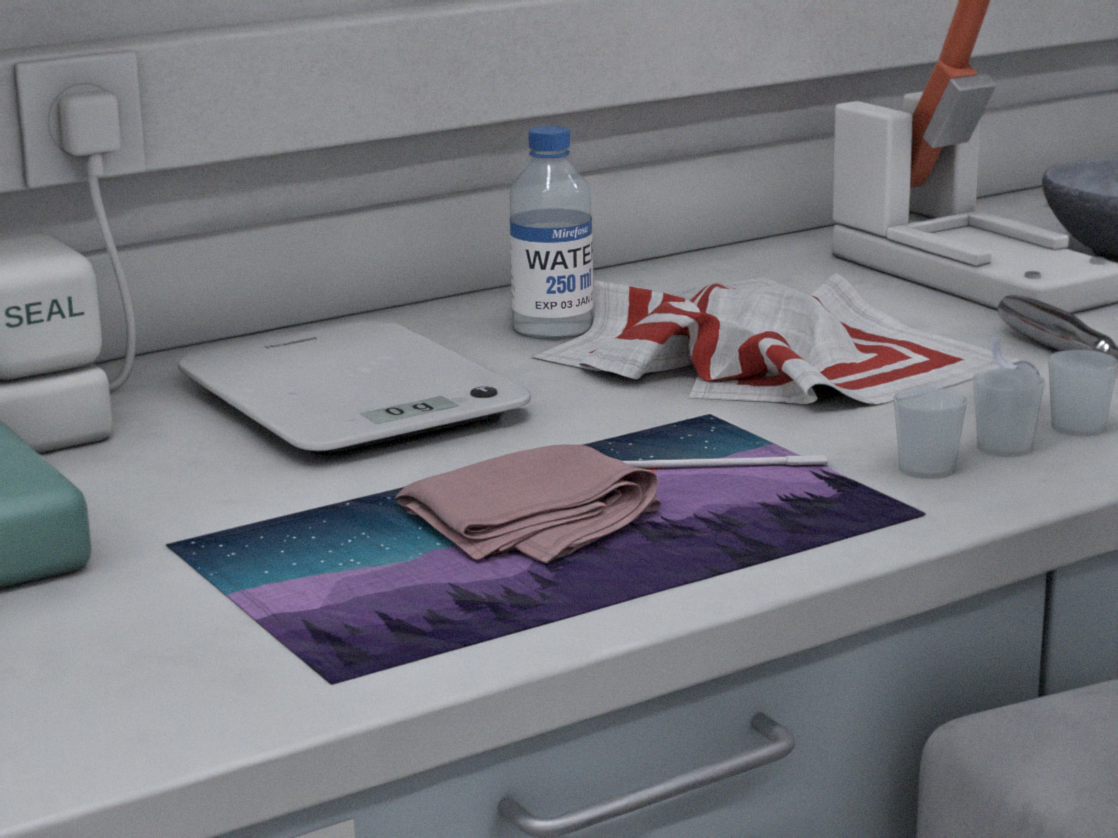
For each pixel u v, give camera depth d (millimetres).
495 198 1615
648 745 1072
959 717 1200
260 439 1314
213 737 936
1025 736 1095
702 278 1657
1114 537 1201
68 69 1359
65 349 1278
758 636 1065
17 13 1389
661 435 1305
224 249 1500
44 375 1286
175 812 902
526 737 1000
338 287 1560
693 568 1106
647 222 1702
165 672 1000
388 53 1495
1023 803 1056
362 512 1190
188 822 907
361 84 1490
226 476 1252
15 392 1270
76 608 1072
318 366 1397
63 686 987
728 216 1746
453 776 1007
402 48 1500
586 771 1053
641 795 1030
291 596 1079
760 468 1245
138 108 1394
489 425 1332
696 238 1734
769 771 1126
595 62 1595
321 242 1542
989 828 1079
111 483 1244
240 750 924
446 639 1028
